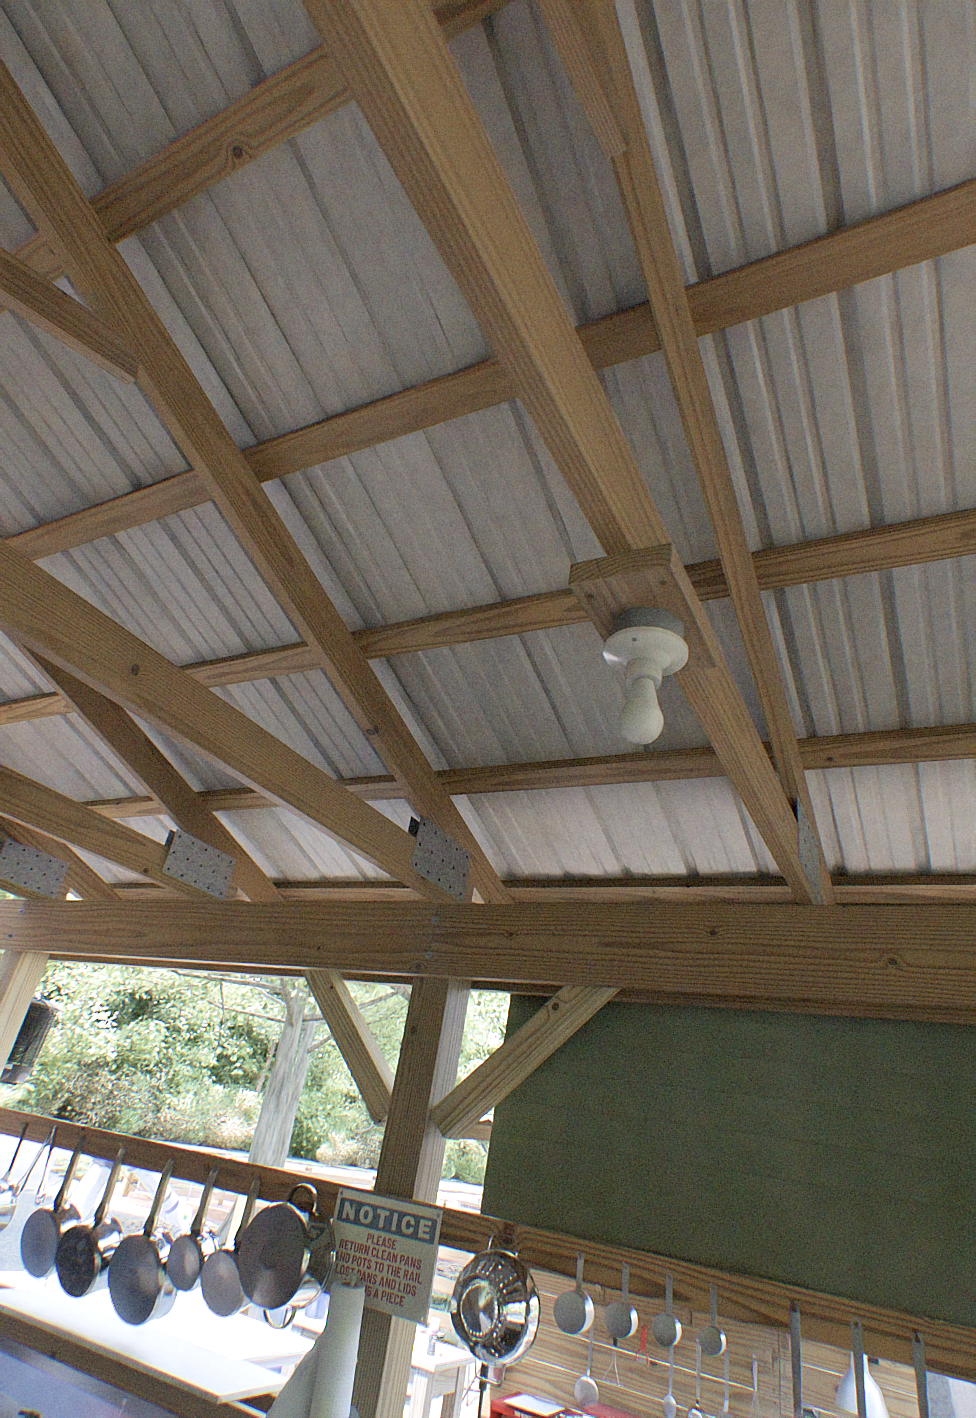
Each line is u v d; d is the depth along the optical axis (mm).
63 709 3150
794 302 1464
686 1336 3884
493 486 1954
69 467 2330
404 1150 2350
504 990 2602
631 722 1025
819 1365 3622
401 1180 2310
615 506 991
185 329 1926
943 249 1348
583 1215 2209
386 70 617
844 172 1349
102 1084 40901
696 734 2295
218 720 1902
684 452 1754
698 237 1491
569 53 1104
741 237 1458
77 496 2404
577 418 905
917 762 2078
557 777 2539
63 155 1727
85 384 2114
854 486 1692
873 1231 1898
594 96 1161
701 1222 2070
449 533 2086
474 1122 2393
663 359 1637
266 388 1960
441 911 2653
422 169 675
